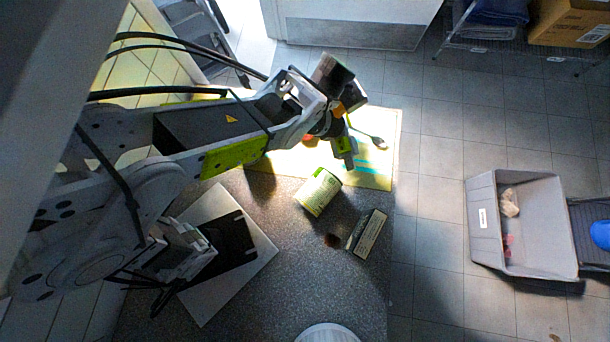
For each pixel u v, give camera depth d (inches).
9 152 2.49
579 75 65.08
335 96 13.55
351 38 65.30
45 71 2.69
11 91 2.45
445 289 52.19
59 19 2.75
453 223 55.76
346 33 63.80
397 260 53.95
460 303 51.42
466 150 60.29
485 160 59.51
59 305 15.19
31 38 2.62
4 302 12.33
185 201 22.33
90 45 3.14
